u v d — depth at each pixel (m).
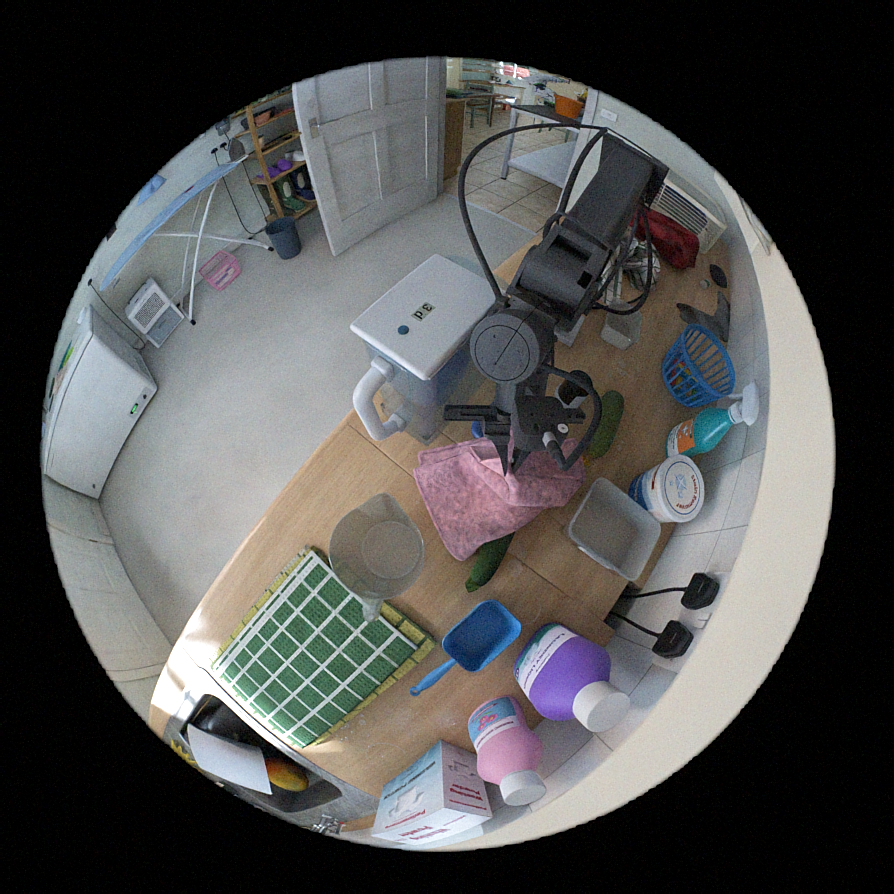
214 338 1.681
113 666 0.513
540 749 0.281
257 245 1.838
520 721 0.360
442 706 0.447
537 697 0.331
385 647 0.458
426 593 0.502
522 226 1.949
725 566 0.320
